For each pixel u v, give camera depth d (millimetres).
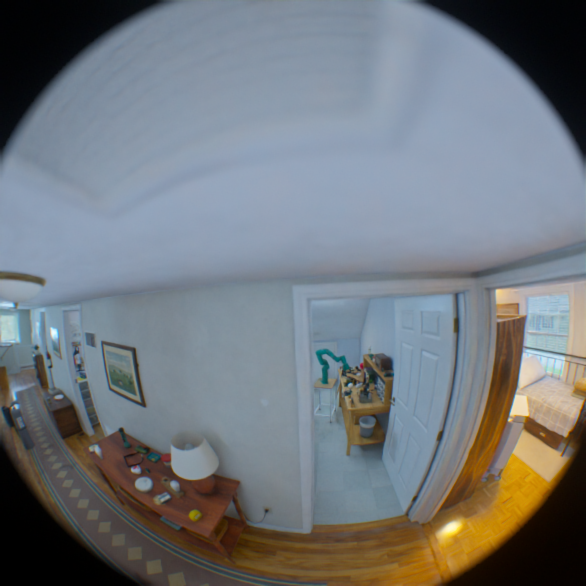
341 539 644
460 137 79
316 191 204
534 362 1176
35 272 226
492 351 616
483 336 654
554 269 214
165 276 624
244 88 65
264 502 839
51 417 910
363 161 145
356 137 115
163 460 827
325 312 3571
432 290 765
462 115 57
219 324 928
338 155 140
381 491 1117
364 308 3419
